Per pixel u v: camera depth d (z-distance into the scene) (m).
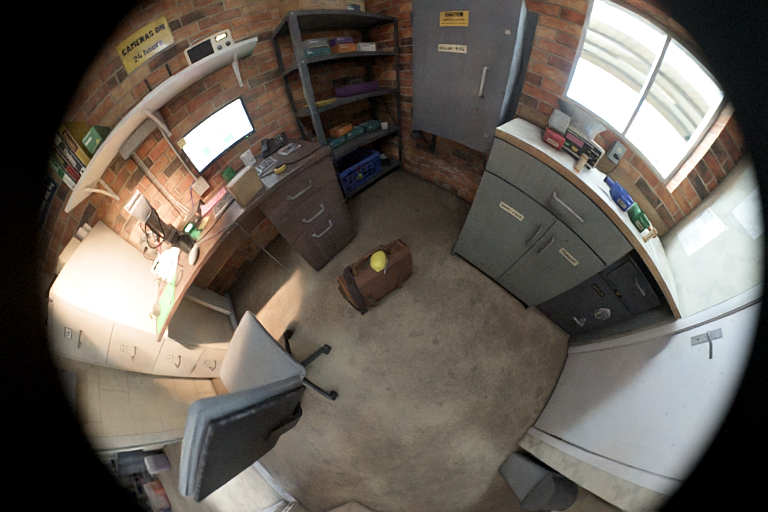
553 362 0.717
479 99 0.554
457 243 1.030
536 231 0.564
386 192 1.530
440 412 0.674
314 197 0.768
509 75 0.356
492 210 0.679
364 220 1.366
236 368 0.394
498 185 0.571
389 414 0.680
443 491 0.307
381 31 0.512
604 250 0.323
